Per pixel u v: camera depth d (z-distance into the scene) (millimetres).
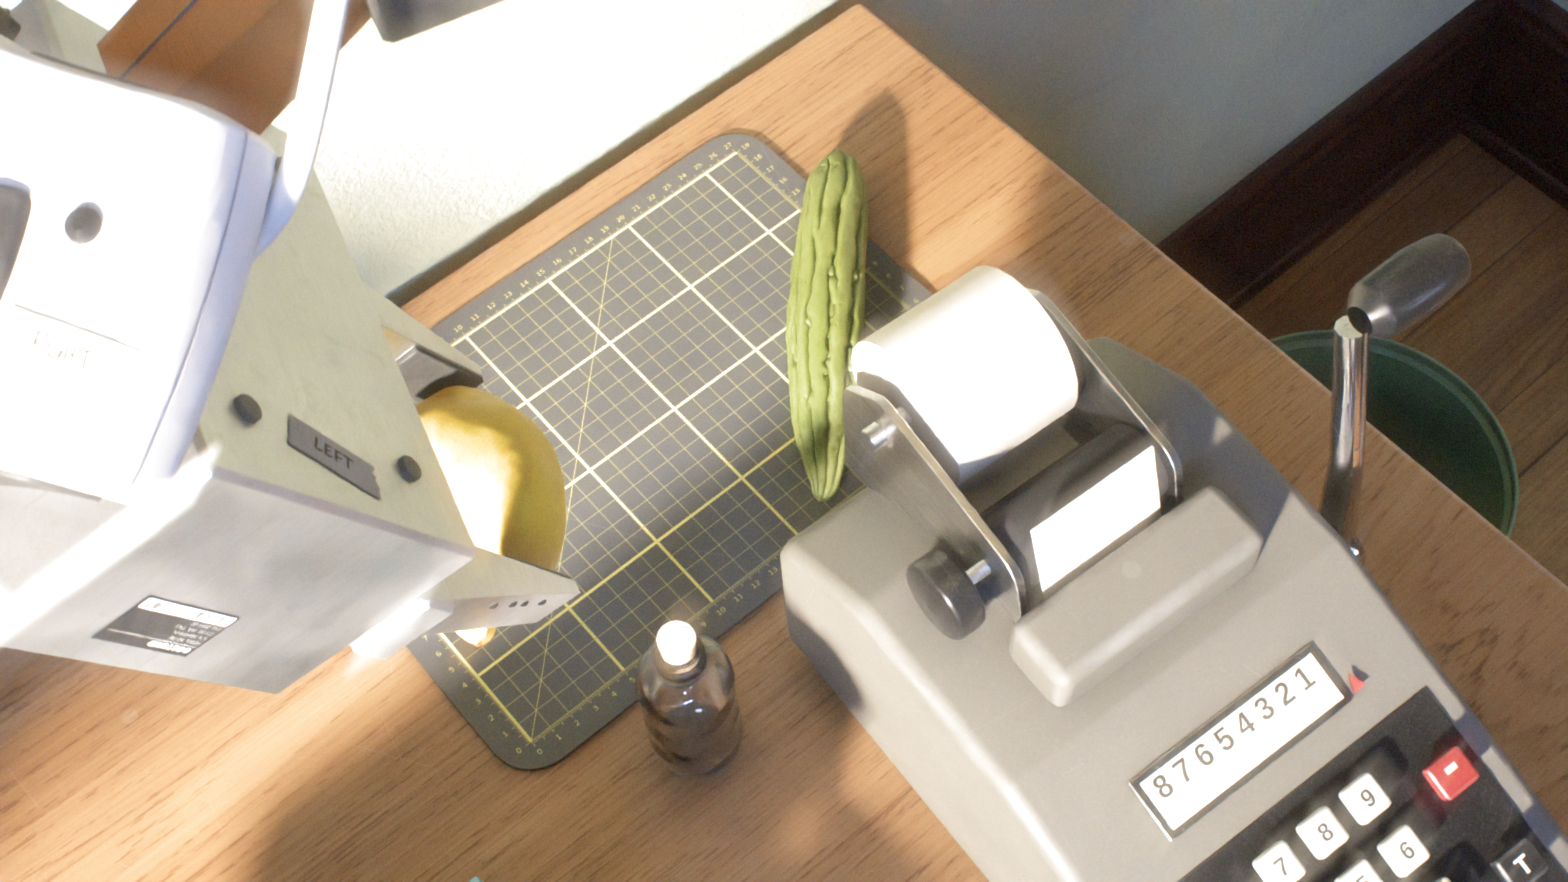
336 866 774
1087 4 1243
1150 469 679
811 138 961
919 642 684
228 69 320
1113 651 661
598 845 774
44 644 356
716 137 964
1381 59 1690
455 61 866
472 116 900
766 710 802
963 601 661
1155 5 1312
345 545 375
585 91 946
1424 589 820
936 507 691
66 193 289
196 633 378
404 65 845
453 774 792
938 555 669
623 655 814
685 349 894
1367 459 854
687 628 712
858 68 984
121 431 284
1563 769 776
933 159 952
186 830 784
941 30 1140
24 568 344
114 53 331
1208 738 674
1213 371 881
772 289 910
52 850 781
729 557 837
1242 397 873
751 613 826
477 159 924
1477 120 1894
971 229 928
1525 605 815
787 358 890
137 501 293
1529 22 1767
